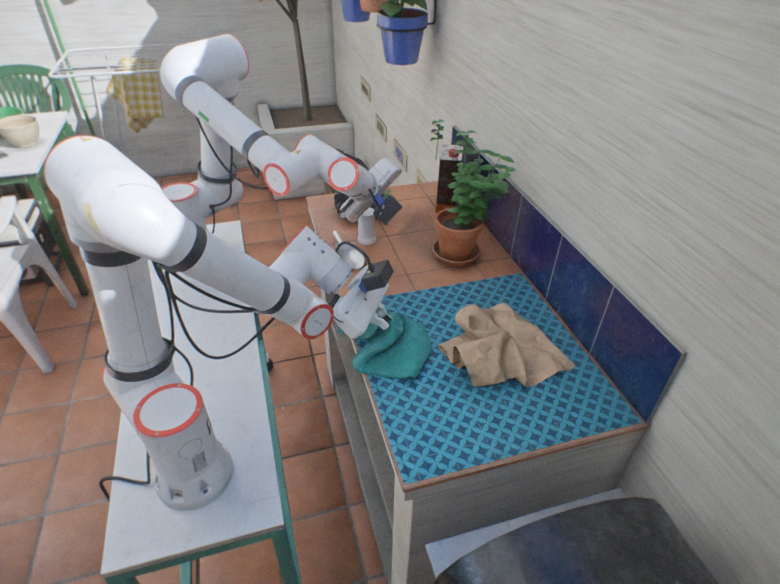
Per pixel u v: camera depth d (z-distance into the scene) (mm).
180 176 3714
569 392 1088
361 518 1752
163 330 1367
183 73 1219
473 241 1399
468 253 1425
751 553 845
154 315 924
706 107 788
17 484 1831
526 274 1401
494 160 1494
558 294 1262
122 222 683
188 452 911
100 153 743
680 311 906
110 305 858
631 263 1007
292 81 3563
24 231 2243
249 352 1309
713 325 843
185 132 3569
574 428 1016
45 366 2222
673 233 892
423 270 1420
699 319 868
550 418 1035
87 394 2151
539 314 1282
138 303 877
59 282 2459
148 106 3021
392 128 2454
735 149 753
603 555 741
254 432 1121
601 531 770
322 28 3413
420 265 1438
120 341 902
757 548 832
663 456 1010
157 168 3663
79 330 2450
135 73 2913
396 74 2255
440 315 1274
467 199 1313
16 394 2145
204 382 1229
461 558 786
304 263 1069
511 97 1343
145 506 986
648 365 994
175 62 1225
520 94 1298
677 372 937
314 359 2328
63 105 3034
